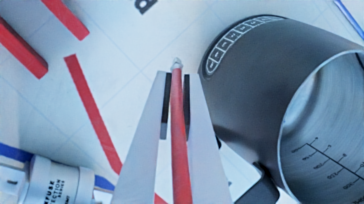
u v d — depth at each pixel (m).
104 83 0.227
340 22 0.283
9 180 0.201
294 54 0.182
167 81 0.147
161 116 0.127
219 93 0.210
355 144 0.227
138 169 0.099
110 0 0.221
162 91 0.138
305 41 0.189
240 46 0.213
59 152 0.222
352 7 0.286
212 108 0.218
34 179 0.193
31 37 0.208
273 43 0.198
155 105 0.129
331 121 0.252
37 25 0.208
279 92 0.171
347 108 0.244
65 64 0.217
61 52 0.215
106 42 0.224
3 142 0.209
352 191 0.201
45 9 0.209
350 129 0.236
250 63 0.197
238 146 0.201
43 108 0.215
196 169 0.102
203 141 0.115
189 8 0.240
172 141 0.097
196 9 0.242
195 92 0.141
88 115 0.226
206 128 0.121
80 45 0.219
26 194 0.191
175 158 0.089
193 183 0.097
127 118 0.235
